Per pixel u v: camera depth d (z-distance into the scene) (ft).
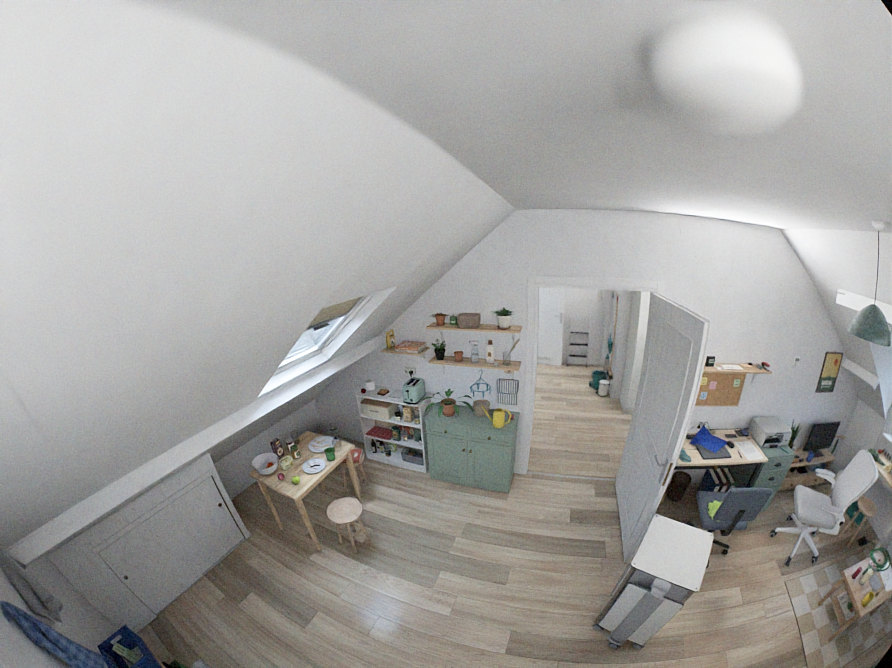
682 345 5.078
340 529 7.416
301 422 12.461
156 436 3.193
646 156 2.494
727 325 6.460
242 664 3.252
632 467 7.364
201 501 6.052
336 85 1.347
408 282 7.049
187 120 0.893
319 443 8.653
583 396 15.346
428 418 9.703
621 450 10.568
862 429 3.328
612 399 14.607
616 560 5.981
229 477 8.782
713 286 6.430
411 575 6.507
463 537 7.735
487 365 9.098
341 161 2.017
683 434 4.667
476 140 2.547
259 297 2.823
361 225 3.149
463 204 4.816
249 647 3.762
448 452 9.749
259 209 1.825
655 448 5.879
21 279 0.542
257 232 2.012
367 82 1.387
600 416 13.244
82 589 1.976
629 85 1.237
